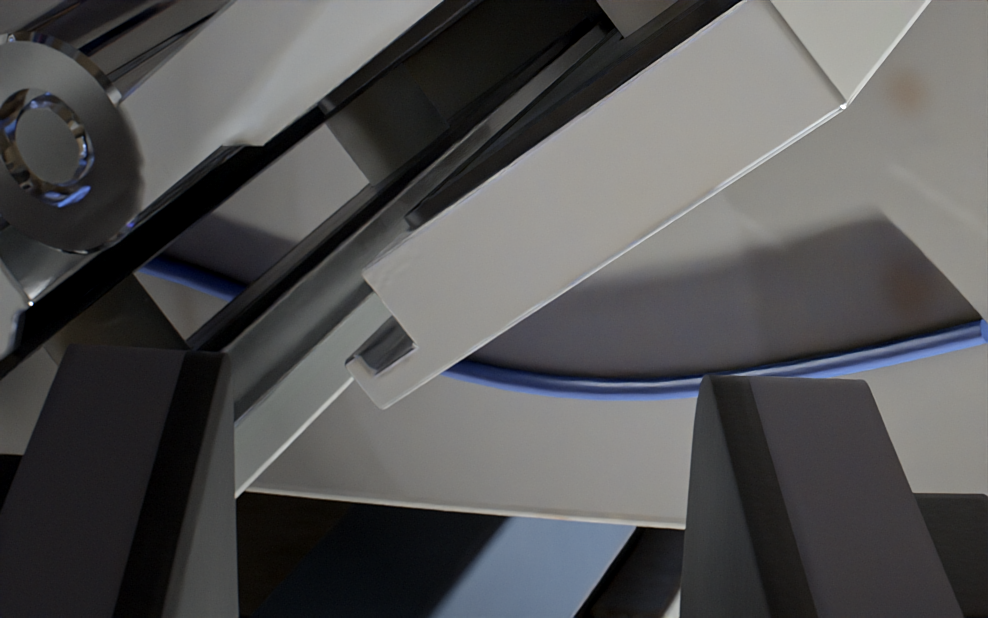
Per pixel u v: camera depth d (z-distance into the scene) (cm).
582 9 23.7
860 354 24.0
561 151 12.5
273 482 27.5
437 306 13.1
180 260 26.6
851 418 8.7
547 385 25.3
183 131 13.2
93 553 6.9
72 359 8.3
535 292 12.9
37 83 13.4
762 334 24.5
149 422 7.9
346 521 38.3
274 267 20.6
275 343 16.6
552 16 23.8
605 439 25.6
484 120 20.3
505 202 12.7
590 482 25.9
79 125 13.5
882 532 7.8
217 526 8.4
